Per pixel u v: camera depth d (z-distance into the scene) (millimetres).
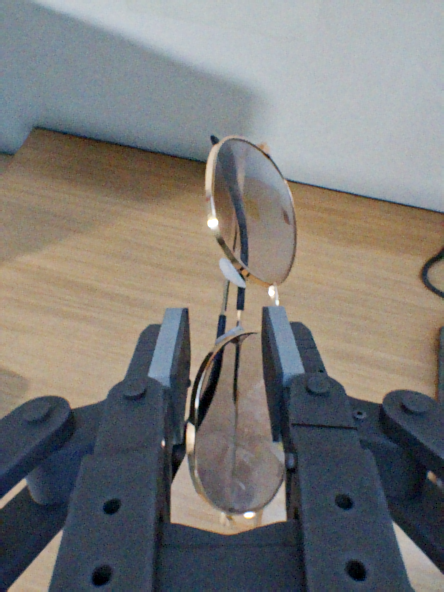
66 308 477
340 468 60
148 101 510
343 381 445
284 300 486
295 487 63
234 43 414
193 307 480
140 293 487
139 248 515
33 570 364
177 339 104
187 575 52
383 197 556
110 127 569
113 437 72
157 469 61
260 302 485
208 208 124
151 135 563
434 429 73
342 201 553
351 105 443
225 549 55
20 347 455
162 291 489
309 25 379
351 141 486
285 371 91
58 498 80
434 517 78
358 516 53
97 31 441
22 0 431
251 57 423
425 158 481
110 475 59
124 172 569
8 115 601
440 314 482
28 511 80
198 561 53
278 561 53
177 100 497
